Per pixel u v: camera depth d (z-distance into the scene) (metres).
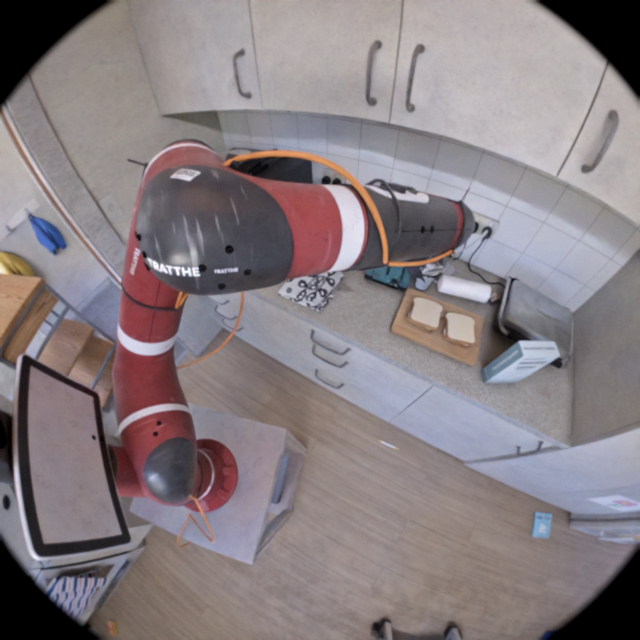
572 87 0.239
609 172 0.297
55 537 0.133
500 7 0.200
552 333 0.667
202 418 0.705
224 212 0.148
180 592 0.919
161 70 0.607
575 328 0.784
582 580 0.748
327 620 0.876
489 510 1.151
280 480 1.108
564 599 0.712
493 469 1.024
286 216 0.172
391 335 0.799
